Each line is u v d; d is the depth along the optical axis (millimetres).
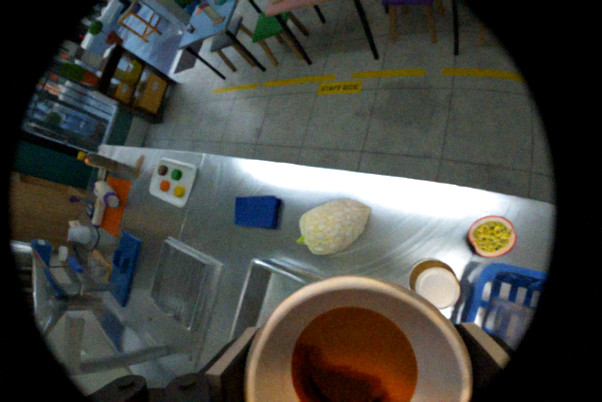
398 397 84
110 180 1018
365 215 366
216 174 632
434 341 74
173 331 588
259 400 75
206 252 594
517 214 290
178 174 699
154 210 763
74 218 1216
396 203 384
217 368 71
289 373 95
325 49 1610
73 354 387
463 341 65
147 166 850
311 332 100
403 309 79
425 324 74
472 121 1052
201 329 537
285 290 449
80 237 979
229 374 69
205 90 2296
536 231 271
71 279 869
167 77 2554
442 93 1149
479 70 1061
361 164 1315
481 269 303
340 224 352
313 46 1674
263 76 1887
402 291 73
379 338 94
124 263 759
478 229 296
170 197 718
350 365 93
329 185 453
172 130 2473
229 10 1480
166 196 728
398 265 364
